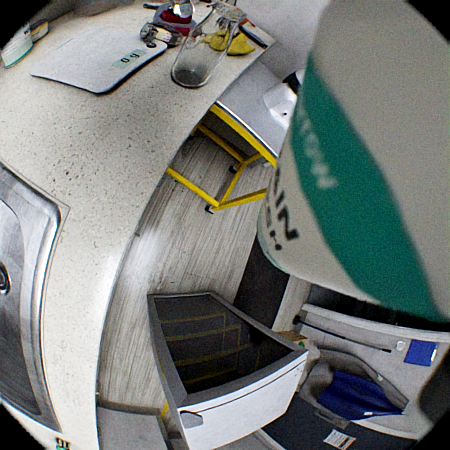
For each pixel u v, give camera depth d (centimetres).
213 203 99.4
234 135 111.1
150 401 79.3
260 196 68.0
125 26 11.2
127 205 15.7
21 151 7.3
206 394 26.5
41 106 7.7
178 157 108.9
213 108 37.0
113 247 14.8
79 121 11.8
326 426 57.9
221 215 125.1
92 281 13.2
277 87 38.1
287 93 36.3
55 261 10.9
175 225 107.1
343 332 120.5
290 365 38.8
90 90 10.8
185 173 111.5
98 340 12.4
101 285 13.7
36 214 9.5
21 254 15.2
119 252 15.1
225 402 26.4
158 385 87.0
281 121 45.0
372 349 84.9
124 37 10.9
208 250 118.6
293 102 37.5
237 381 32.0
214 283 119.8
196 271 113.1
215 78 21.9
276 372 35.4
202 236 116.7
